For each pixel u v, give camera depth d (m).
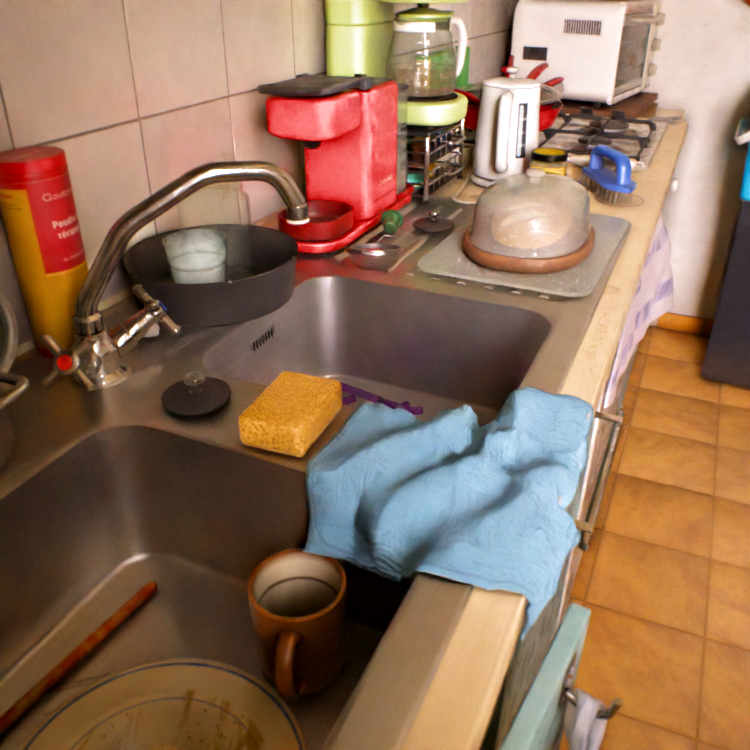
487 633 0.457
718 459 2.052
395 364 1.005
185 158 0.991
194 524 0.694
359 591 0.634
